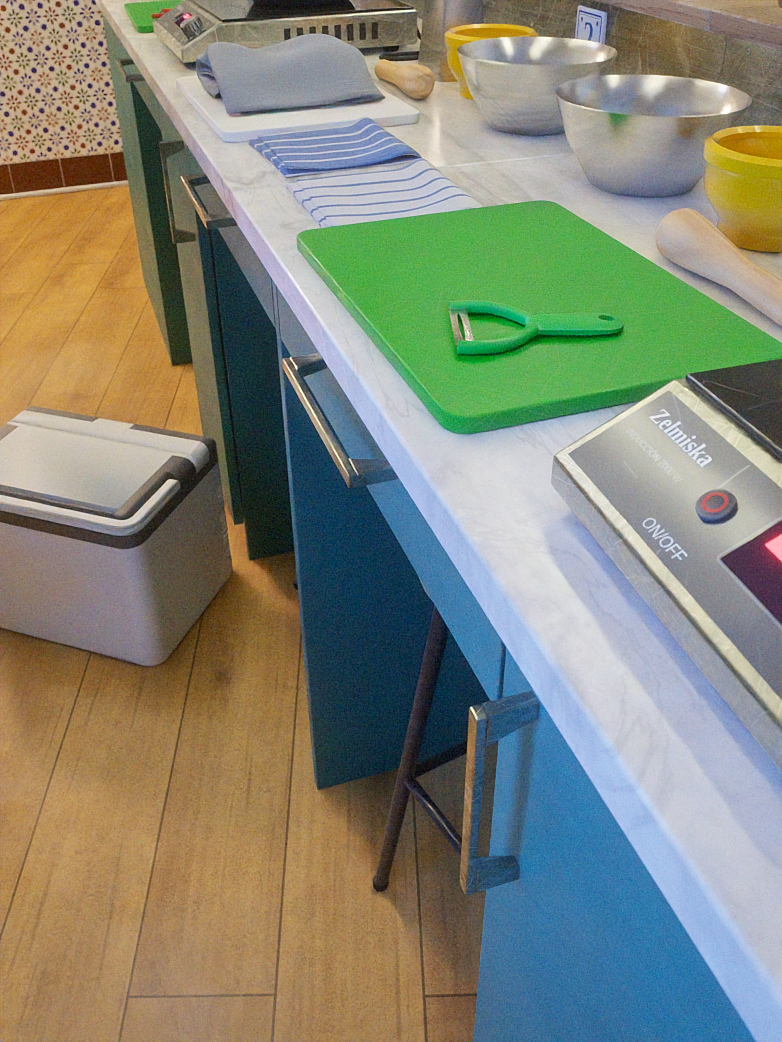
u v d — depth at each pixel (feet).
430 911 4.242
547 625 1.376
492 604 1.495
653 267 2.383
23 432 5.668
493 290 2.273
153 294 9.195
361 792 4.780
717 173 2.511
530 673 1.398
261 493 6.051
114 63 8.417
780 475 1.320
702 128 2.734
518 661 1.435
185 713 5.225
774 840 1.076
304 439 3.645
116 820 4.657
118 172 13.065
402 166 3.270
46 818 4.669
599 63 3.376
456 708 4.781
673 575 1.291
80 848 4.527
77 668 5.516
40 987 3.969
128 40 5.506
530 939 2.007
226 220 3.772
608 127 2.779
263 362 5.560
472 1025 3.825
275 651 5.613
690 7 3.349
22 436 5.630
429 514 1.717
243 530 6.588
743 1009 0.995
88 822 4.648
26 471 5.318
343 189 3.000
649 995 1.490
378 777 4.855
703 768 1.161
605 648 1.335
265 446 5.873
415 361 1.974
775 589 1.201
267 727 5.136
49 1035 3.804
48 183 12.854
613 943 1.588
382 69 4.342
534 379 1.904
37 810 4.708
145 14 6.049
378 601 4.220
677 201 2.933
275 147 3.395
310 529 3.886
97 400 8.132
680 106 3.152
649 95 3.181
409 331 2.093
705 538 1.307
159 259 8.074
